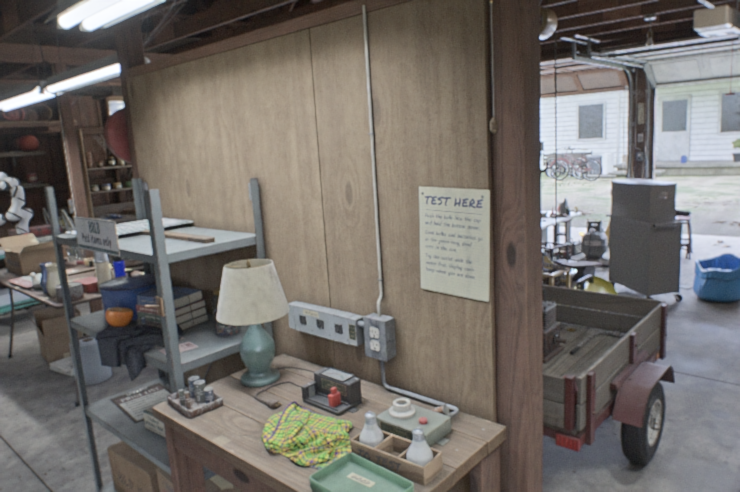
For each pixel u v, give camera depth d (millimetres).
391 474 1203
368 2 1476
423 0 1366
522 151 1278
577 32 6057
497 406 1450
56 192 6990
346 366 1801
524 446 1415
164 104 2276
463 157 1369
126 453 2366
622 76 7856
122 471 2364
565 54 7976
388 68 1475
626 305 3292
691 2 4782
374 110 1533
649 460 2630
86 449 3129
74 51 4870
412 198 1498
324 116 1667
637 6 5062
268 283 1693
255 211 1926
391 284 1605
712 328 4342
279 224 1904
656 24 5548
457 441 1364
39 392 3943
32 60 4630
